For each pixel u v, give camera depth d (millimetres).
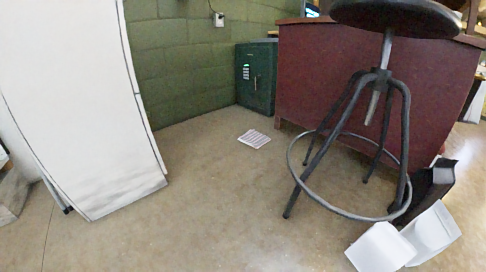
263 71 1161
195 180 711
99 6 268
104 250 378
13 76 170
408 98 257
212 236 479
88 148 396
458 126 1137
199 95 1289
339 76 636
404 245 230
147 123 520
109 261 350
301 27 672
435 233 238
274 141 982
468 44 191
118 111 433
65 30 234
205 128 1156
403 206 296
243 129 1127
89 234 414
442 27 132
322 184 660
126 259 371
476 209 317
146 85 969
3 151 368
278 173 740
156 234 469
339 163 774
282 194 631
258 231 494
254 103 1384
